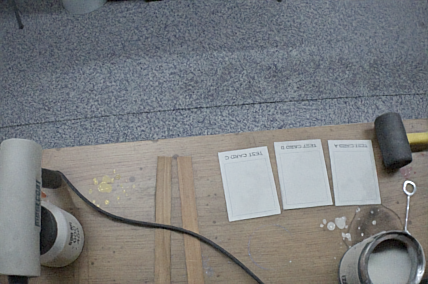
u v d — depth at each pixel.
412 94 1.790
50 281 0.586
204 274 0.596
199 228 0.628
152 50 1.886
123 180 0.663
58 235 0.527
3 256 0.424
